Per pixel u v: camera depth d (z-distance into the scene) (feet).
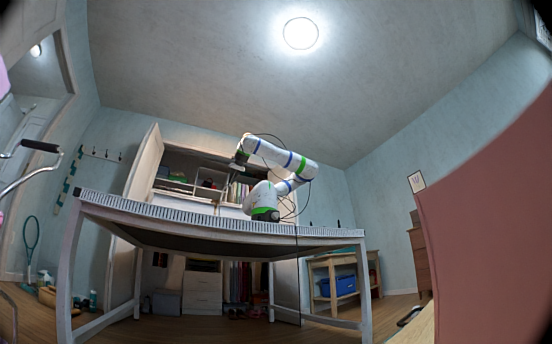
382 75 5.426
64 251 1.047
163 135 6.873
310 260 7.148
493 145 0.193
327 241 2.723
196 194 8.737
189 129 7.621
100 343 1.511
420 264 4.734
